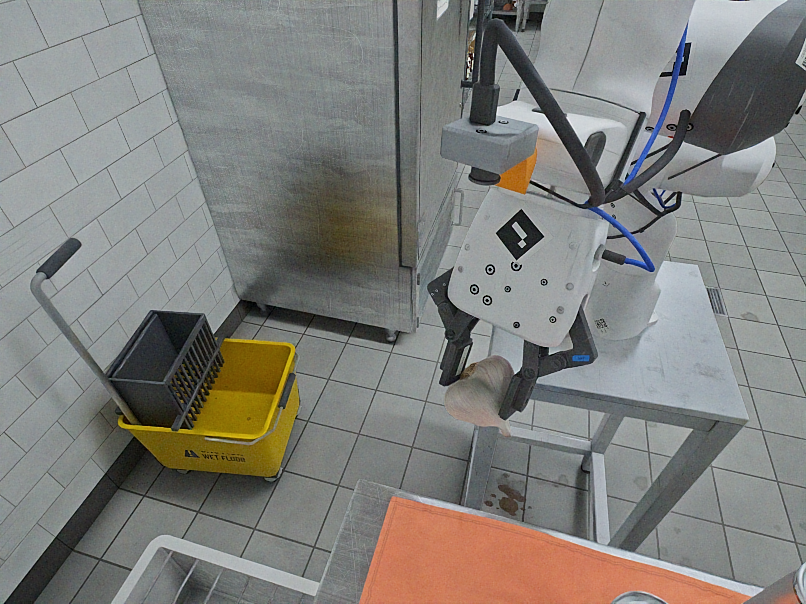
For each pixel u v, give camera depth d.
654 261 0.771
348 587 0.550
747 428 1.731
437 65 1.425
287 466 1.633
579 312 0.345
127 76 1.327
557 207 0.317
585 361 0.347
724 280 2.326
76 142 1.215
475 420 0.404
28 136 1.098
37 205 1.147
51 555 1.369
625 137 0.297
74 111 1.195
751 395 1.835
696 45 0.328
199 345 1.535
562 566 0.564
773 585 0.450
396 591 0.546
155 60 1.411
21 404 1.199
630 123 0.298
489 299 0.363
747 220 2.701
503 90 4.195
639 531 1.064
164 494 1.565
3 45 1.015
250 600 1.294
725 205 2.816
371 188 1.508
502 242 0.349
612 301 0.833
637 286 0.805
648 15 0.275
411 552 0.577
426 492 1.564
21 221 1.117
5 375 1.146
